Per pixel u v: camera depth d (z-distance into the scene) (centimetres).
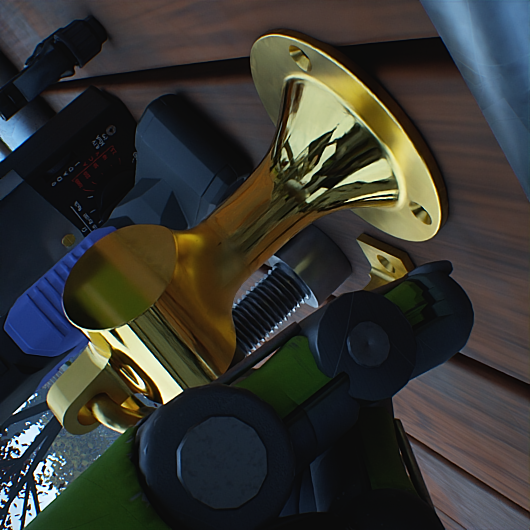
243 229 20.5
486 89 7.2
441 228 21.7
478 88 7.3
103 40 34.2
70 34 33.1
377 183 21.0
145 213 33.7
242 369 12.3
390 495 11.3
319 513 11.0
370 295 12.6
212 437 10.7
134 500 10.0
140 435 10.9
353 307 12.4
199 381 20.7
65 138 41.4
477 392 30.3
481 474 39.7
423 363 13.0
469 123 16.9
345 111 20.1
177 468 10.4
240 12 21.6
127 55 34.0
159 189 33.2
